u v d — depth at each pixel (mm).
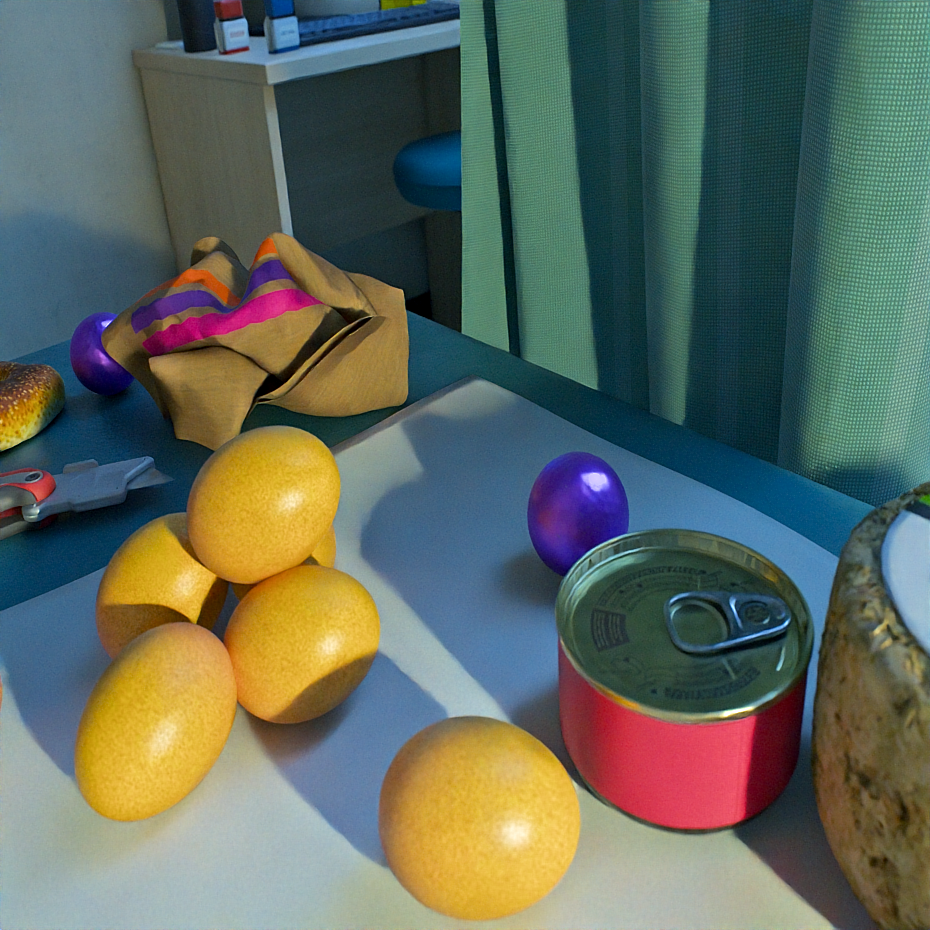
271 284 454
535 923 235
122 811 257
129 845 267
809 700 292
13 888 257
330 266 515
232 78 1507
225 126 1592
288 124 2051
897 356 440
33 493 413
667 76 530
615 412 477
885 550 229
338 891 248
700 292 568
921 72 385
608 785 253
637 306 705
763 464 426
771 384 569
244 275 494
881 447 461
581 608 277
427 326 602
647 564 293
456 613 344
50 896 254
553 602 345
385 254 2412
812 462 476
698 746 234
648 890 241
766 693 241
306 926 240
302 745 294
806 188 445
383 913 241
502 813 217
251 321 447
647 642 262
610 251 702
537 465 431
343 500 419
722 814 244
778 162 521
